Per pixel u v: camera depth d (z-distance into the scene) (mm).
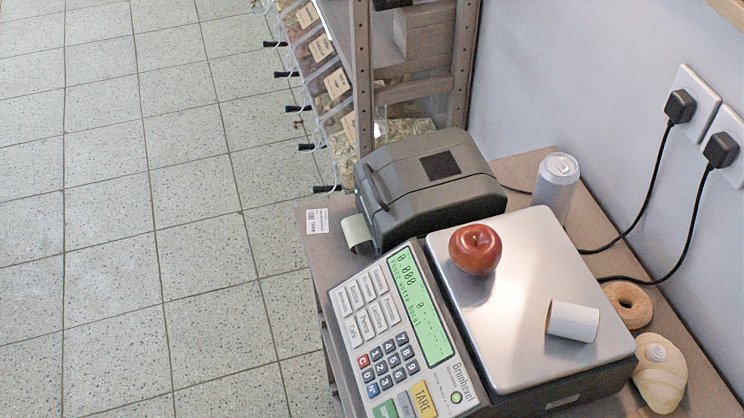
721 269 944
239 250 2132
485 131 1704
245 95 2646
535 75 1359
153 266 2098
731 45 826
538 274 951
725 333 969
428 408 865
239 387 1819
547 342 879
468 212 1049
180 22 2997
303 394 1801
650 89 1004
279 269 2079
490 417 870
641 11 981
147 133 2511
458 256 911
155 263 2106
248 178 2343
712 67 867
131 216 2238
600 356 864
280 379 1832
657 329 1034
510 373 851
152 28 2971
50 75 2762
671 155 993
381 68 1620
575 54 1189
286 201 2267
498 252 903
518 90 1455
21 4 3128
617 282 1068
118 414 1776
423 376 894
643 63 1005
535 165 1275
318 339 1912
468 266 905
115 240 2172
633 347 872
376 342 958
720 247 935
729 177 872
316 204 1223
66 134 2518
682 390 923
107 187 2330
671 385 918
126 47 2880
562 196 1070
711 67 869
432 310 932
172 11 3058
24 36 2954
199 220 2220
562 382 862
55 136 2512
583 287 935
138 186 2330
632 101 1056
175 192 2307
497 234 917
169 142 2475
